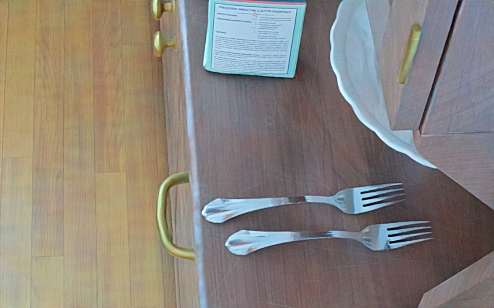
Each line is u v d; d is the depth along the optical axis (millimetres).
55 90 2216
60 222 2044
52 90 2216
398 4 702
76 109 2190
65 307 1945
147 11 2335
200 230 1052
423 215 1063
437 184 1083
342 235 1037
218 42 1117
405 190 1079
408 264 1032
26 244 2016
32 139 2148
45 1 2349
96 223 2044
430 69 686
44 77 2234
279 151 1104
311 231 1037
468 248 1042
